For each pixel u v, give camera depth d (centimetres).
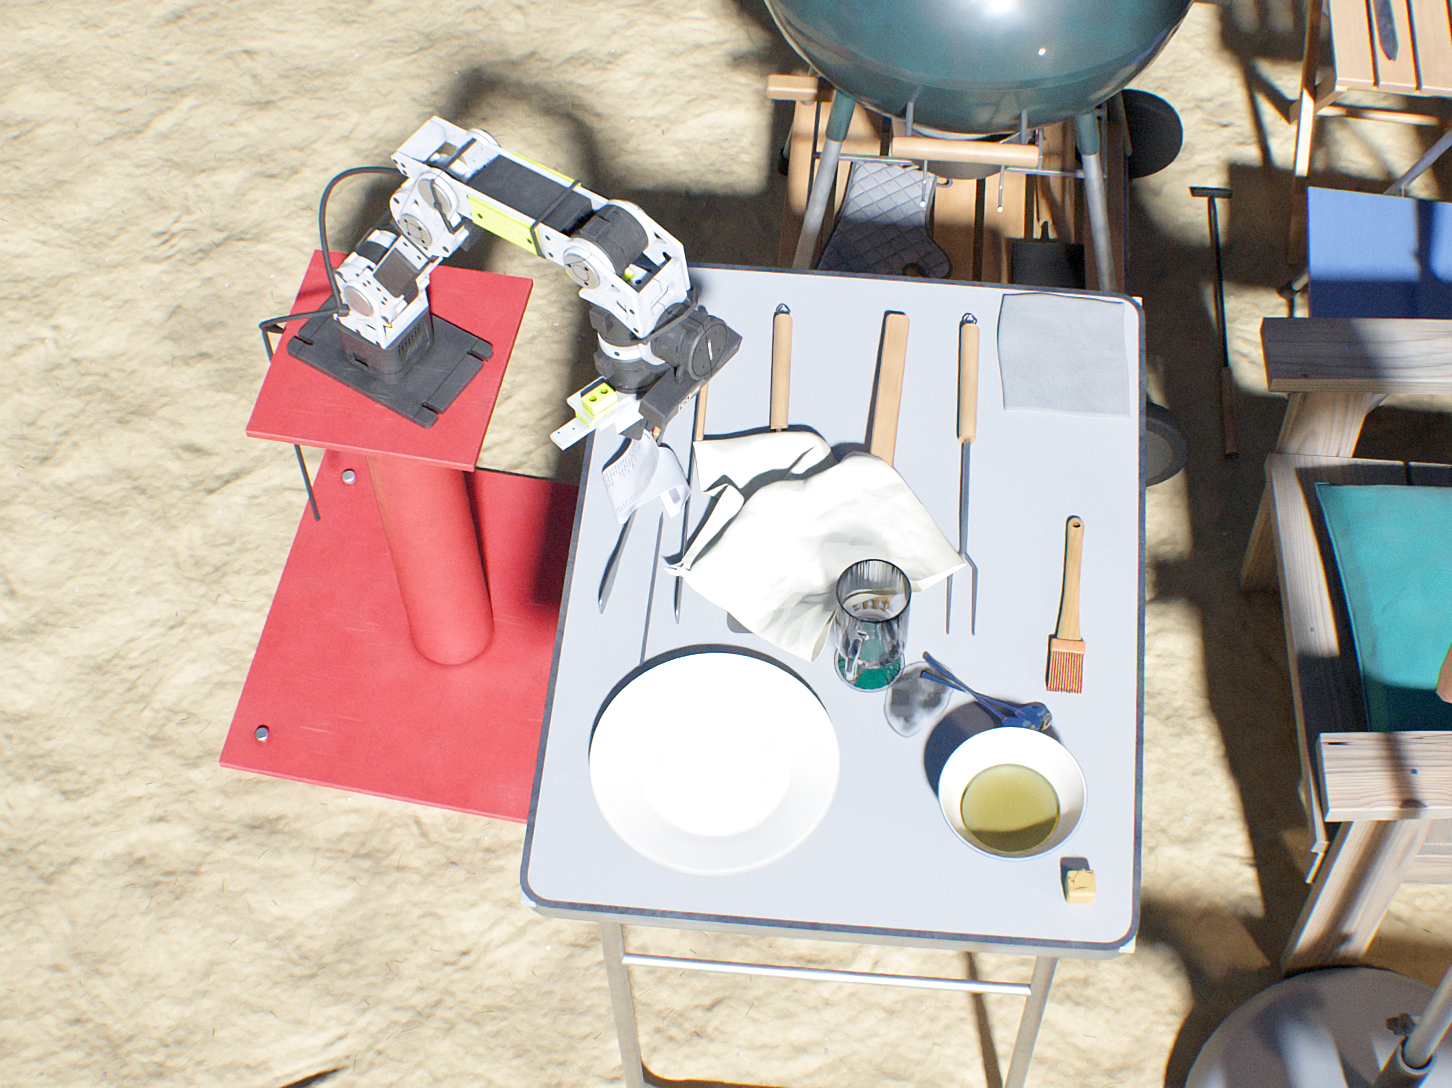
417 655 322.3
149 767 315.1
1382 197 328.1
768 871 231.4
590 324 353.9
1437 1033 246.2
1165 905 302.1
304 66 384.1
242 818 310.9
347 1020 295.5
